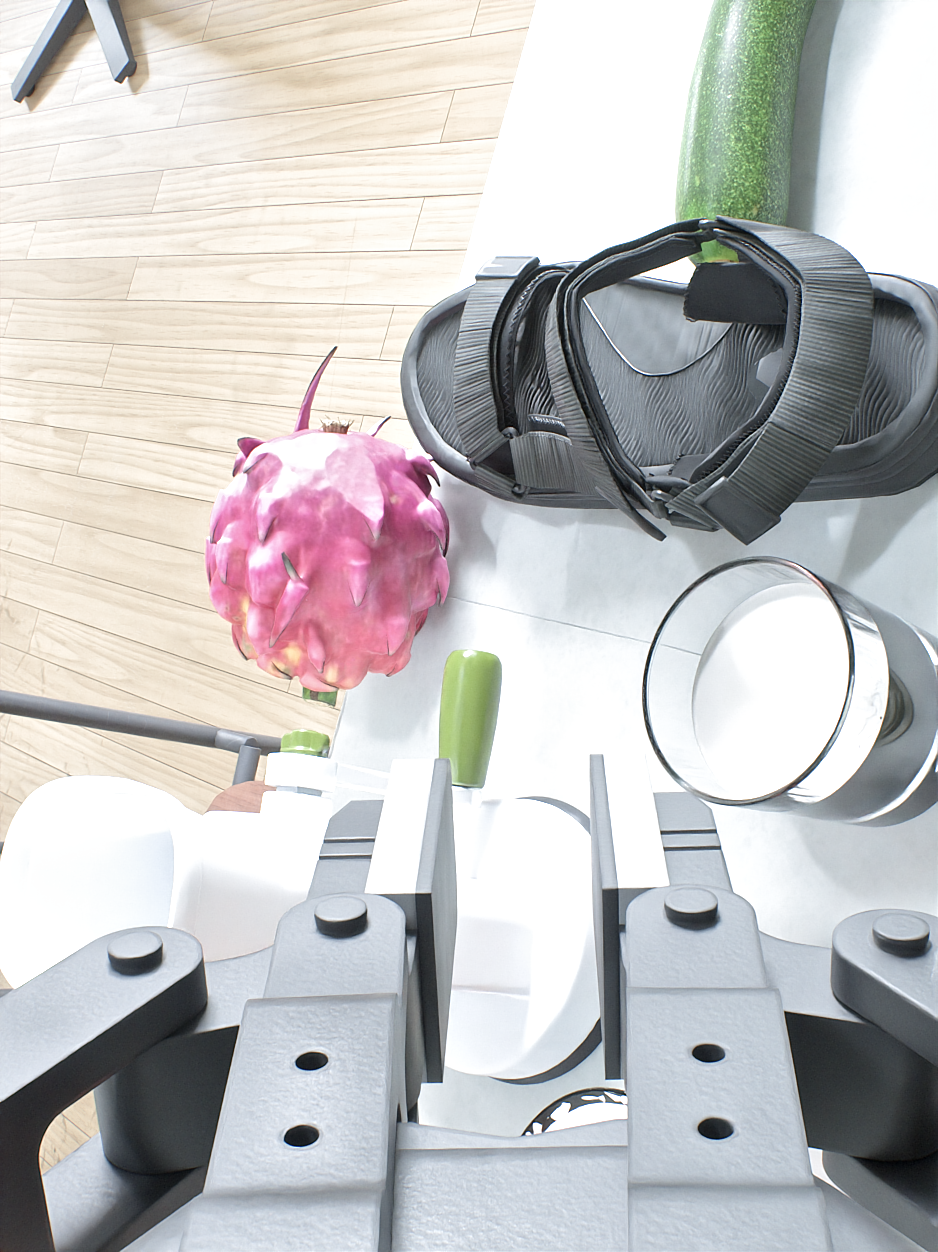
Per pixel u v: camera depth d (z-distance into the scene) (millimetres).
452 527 740
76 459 2505
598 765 178
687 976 131
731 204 601
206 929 478
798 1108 105
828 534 591
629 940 137
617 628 655
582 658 665
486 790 689
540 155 750
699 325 621
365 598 669
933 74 598
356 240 2092
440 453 714
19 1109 119
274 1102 108
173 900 464
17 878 541
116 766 2239
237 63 2412
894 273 593
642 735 634
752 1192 93
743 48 612
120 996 132
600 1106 549
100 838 550
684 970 132
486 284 667
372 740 749
